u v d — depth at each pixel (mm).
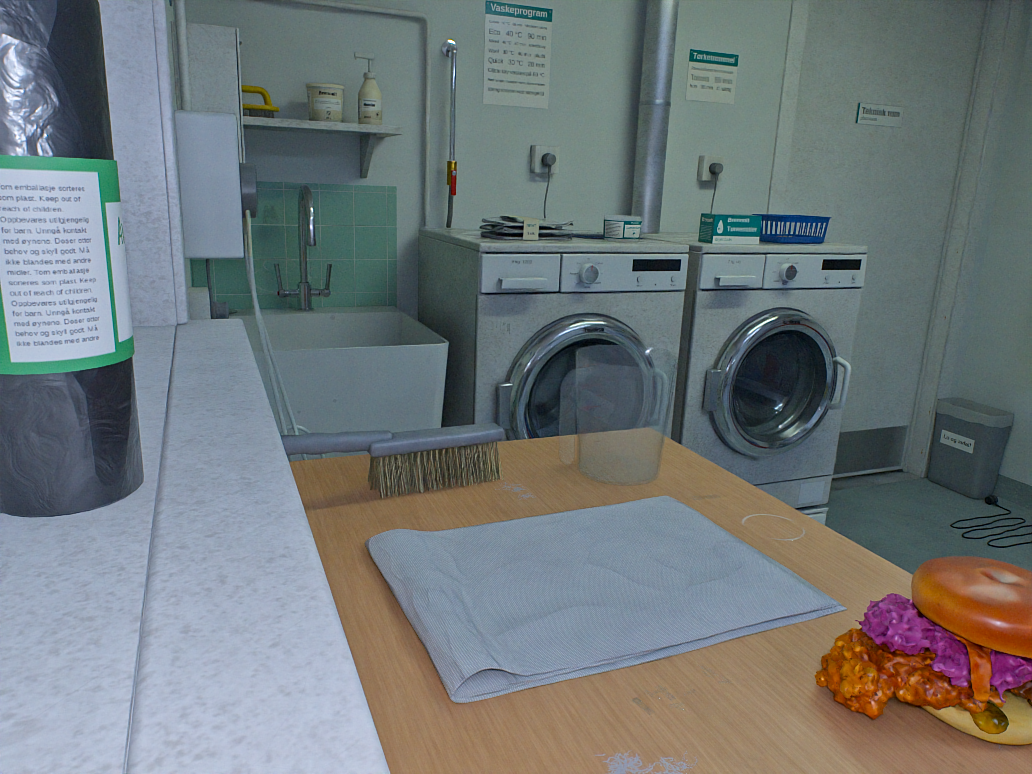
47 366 293
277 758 186
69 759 184
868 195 3122
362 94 2095
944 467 3423
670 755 471
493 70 2338
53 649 225
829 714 514
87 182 290
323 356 1752
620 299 2026
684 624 598
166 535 298
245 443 403
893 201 3180
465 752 466
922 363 3483
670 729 493
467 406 2007
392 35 2207
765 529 793
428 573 637
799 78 2744
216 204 1083
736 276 2121
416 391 1865
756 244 2193
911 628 502
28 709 200
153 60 644
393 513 796
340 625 245
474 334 1919
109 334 308
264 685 213
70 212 287
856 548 758
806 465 2436
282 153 2177
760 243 2245
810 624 621
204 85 1534
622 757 467
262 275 2238
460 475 906
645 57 2422
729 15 2591
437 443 853
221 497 335
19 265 281
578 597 636
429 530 760
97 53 292
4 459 301
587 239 2122
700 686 537
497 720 495
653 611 617
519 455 981
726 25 2596
